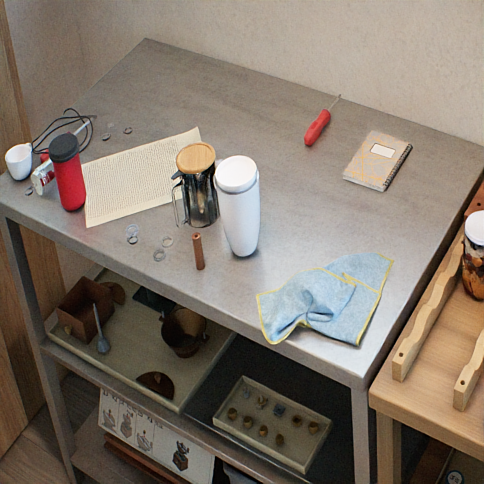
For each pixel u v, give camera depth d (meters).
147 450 2.481
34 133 2.551
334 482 1.983
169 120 2.189
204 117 2.186
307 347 1.681
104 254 1.888
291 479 1.994
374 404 1.644
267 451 2.034
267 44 2.256
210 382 2.188
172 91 2.273
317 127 2.087
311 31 2.164
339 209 1.930
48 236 1.979
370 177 1.976
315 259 1.834
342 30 2.114
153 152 2.106
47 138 2.181
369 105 2.178
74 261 2.845
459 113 2.050
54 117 2.612
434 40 1.993
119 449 2.523
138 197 1.998
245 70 2.313
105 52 2.597
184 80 2.303
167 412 2.134
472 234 1.699
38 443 2.698
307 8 2.137
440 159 2.024
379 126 2.118
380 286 1.770
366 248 1.847
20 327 2.611
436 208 1.916
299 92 2.230
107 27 2.541
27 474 2.623
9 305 2.548
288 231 1.894
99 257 1.903
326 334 1.689
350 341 1.674
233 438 2.075
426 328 1.697
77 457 2.522
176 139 2.133
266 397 2.132
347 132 2.109
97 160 2.102
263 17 2.221
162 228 1.925
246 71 2.310
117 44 2.552
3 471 2.634
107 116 2.222
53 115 2.606
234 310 1.754
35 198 2.026
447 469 1.980
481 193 1.920
